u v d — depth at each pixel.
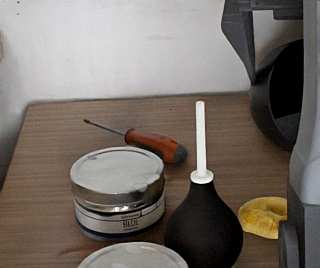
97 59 0.963
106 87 0.979
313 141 0.437
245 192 0.756
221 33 0.951
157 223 0.702
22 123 0.999
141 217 0.685
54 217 0.733
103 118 0.917
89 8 0.935
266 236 0.681
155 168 0.702
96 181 0.686
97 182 0.685
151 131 0.881
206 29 0.948
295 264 0.455
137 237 0.691
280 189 0.758
